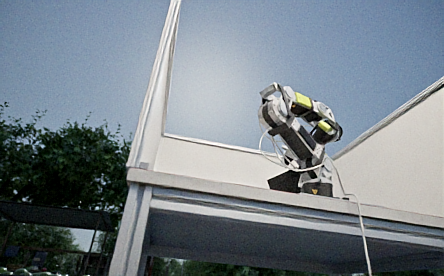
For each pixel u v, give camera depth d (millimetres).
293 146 874
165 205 586
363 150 1578
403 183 1273
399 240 693
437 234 731
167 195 597
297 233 918
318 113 967
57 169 8818
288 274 6755
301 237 970
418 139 1238
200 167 1701
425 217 734
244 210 637
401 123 1347
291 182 1051
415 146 1246
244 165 1786
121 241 533
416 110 1276
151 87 701
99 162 8834
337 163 1800
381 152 1440
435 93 1199
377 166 1449
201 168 1700
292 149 883
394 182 1323
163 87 1172
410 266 1104
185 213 598
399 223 716
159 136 1579
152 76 717
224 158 1772
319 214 669
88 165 8736
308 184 815
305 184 820
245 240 1094
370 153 1518
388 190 1350
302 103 907
